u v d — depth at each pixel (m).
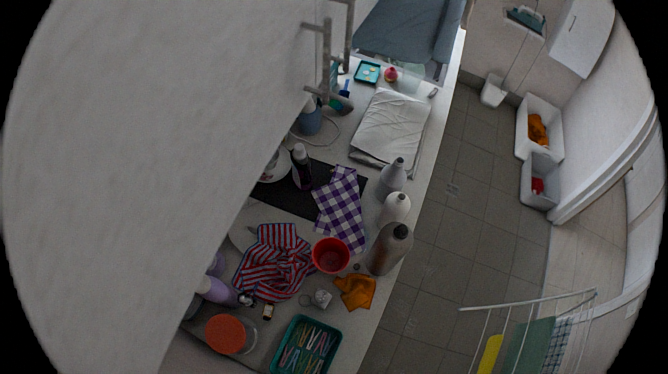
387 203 0.898
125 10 0.140
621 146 1.198
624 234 1.970
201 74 0.252
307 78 0.507
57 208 0.142
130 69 0.172
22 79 0.076
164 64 0.203
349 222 1.025
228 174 0.379
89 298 0.188
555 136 2.247
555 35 1.660
